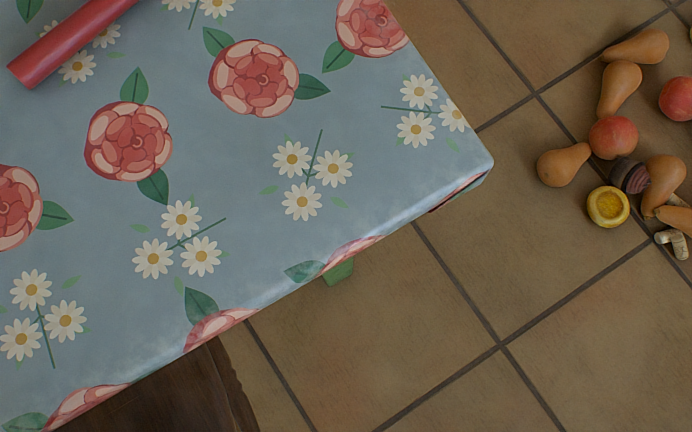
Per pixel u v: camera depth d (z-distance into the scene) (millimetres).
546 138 1254
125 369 395
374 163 432
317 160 432
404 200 425
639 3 1336
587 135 1257
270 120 439
